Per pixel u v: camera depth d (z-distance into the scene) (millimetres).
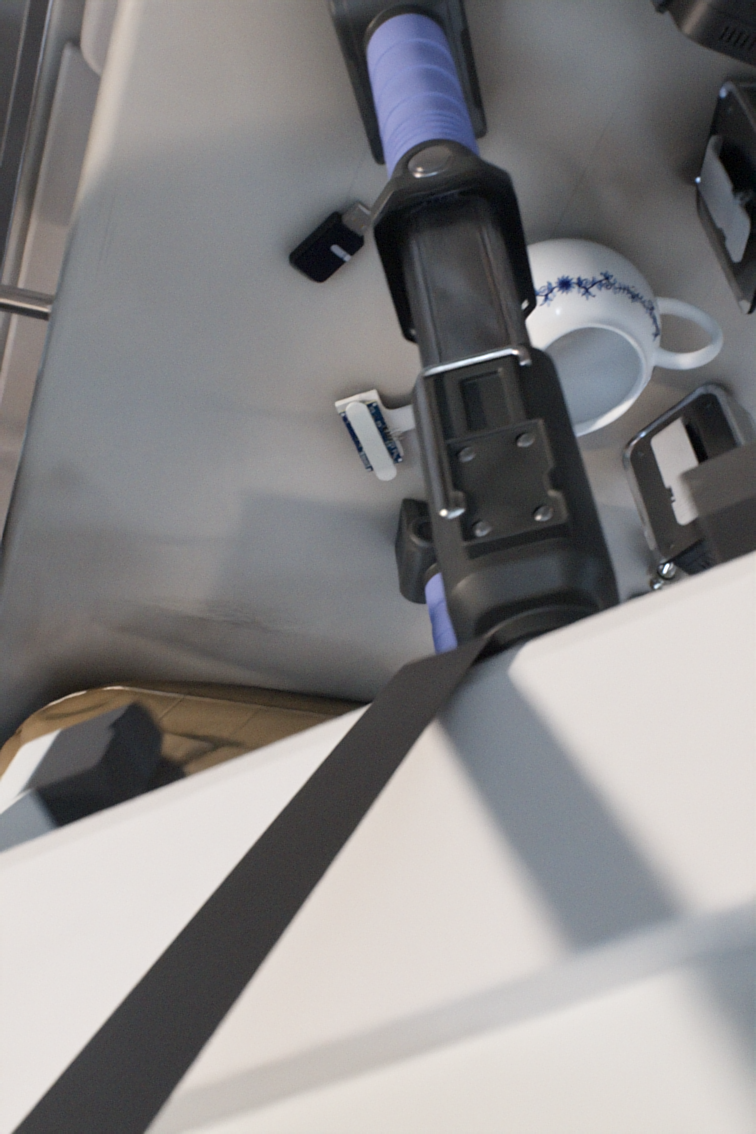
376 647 856
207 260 635
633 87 590
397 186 413
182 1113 68
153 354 672
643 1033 60
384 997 67
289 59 567
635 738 78
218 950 60
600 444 745
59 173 831
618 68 583
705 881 64
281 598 814
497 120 596
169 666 851
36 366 936
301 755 96
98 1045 55
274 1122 66
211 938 62
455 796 81
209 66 566
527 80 583
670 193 631
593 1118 57
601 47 575
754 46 483
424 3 510
